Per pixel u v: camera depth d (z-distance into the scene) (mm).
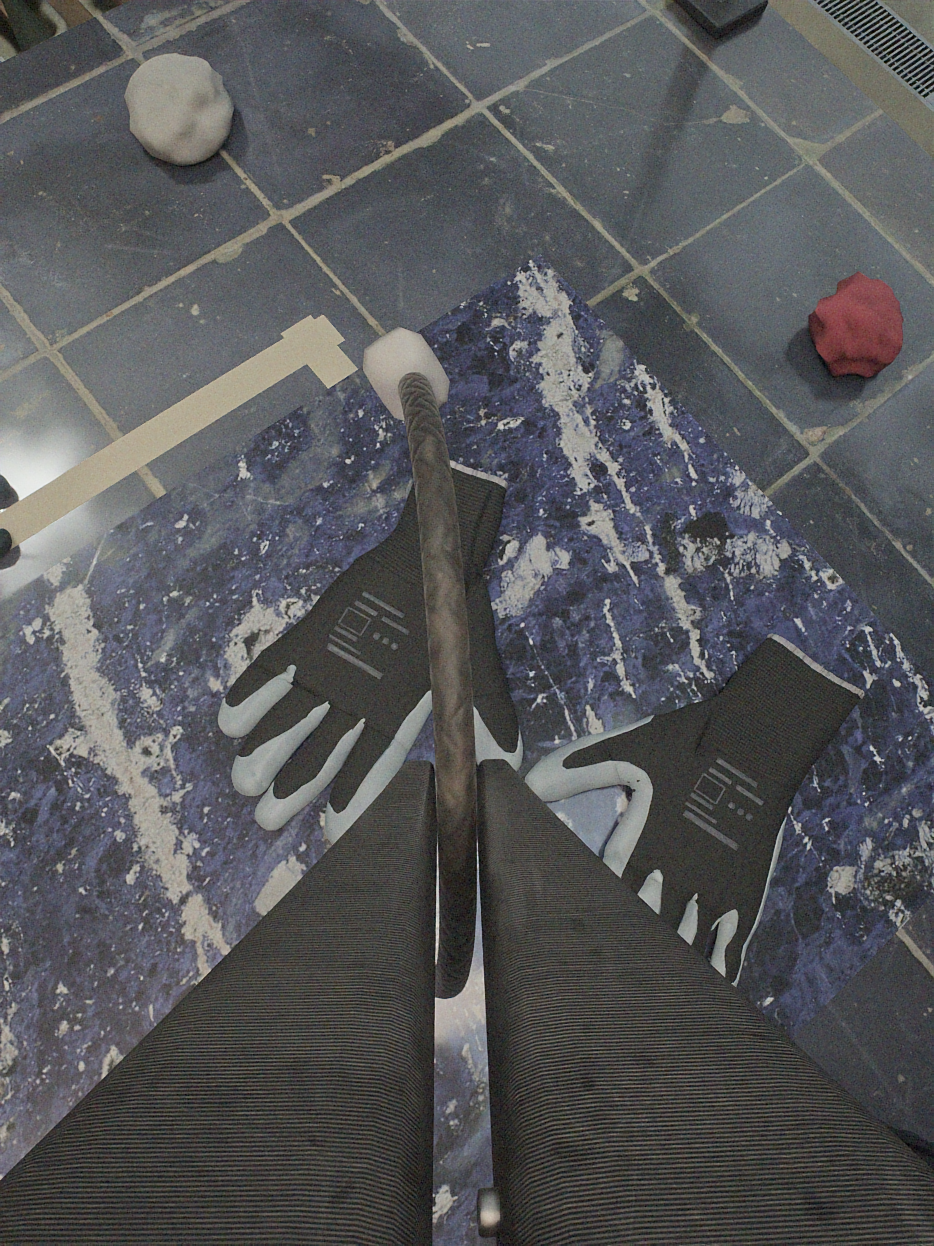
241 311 637
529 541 609
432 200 679
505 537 608
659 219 696
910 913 566
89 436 600
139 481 595
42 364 611
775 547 627
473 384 638
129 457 598
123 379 614
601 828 561
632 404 646
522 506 616
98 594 570
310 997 78
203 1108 67
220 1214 59
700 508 629
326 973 81
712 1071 70
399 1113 68
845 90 754
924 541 641
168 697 557
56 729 545
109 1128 65
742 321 677
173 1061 72
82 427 601
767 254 697
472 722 111
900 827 581
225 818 541
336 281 651
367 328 643
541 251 676
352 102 698
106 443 600
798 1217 58
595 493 624
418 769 118
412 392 131
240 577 582
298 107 691
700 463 639
